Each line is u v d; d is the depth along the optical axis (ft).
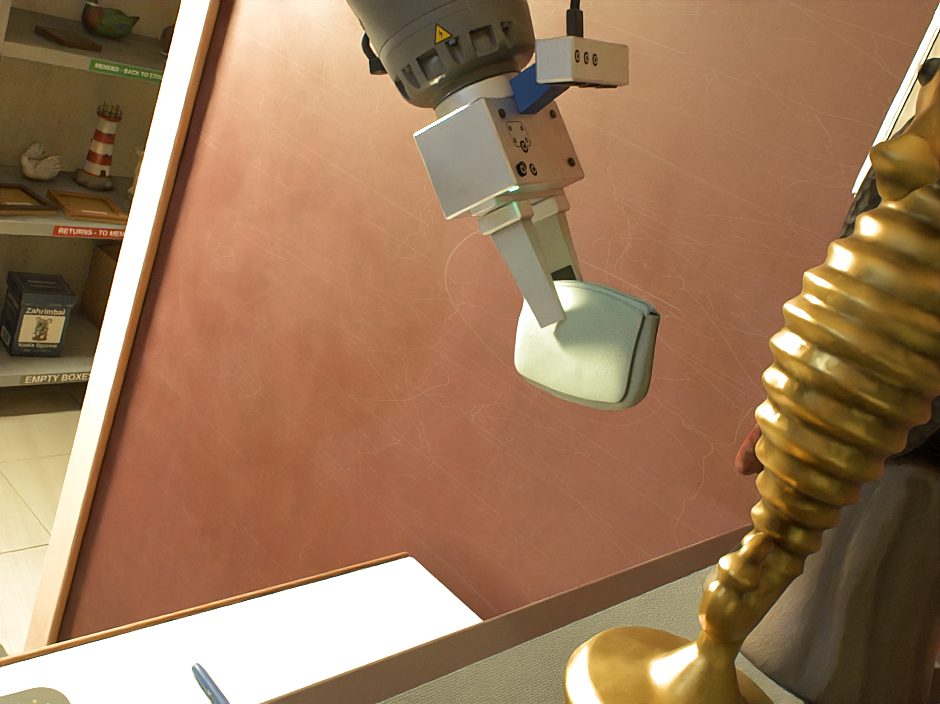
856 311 1.285
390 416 3.523
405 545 3.492
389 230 3.505
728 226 2.697
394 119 3.476
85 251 9.422
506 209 2.106
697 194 2.753
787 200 2.592
